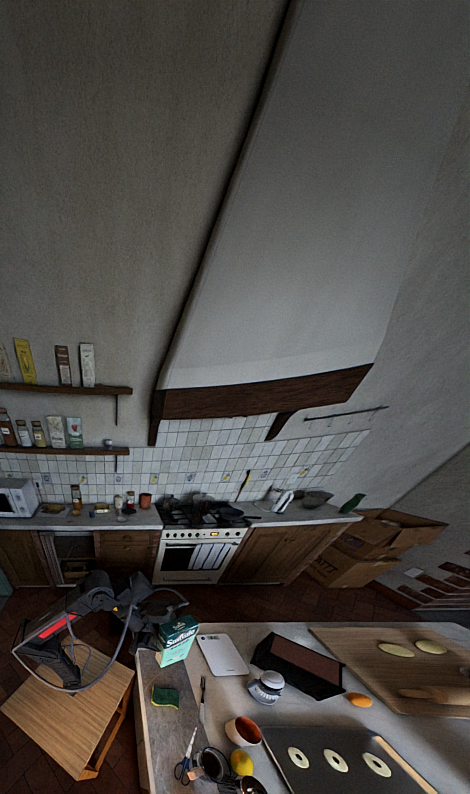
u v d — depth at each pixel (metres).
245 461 2.030
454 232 1.433
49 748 0.666
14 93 1.157
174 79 1.148
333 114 1.048
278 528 1.977
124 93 1.154
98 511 2.090
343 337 1.263
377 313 1.242
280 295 1.186
